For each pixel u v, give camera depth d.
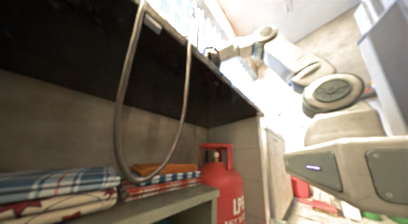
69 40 0.241
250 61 2.140
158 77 0.349
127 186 0.272
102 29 0.219
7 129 0.321
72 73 0.337
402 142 0.109
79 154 0.413
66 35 0.231
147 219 0.195
